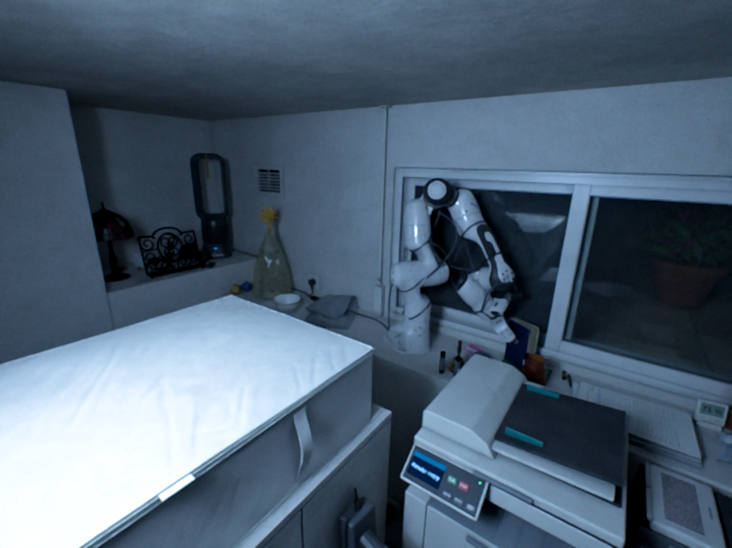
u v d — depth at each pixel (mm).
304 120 1897
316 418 665
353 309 1945
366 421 821
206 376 635
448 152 1484
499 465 774
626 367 1296
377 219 1766
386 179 1685
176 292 1904
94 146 1903
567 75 1008
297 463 646
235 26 709
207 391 598
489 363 1080
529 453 779
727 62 854
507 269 1303
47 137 1377
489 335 1571
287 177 2066
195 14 656
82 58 964
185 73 1100
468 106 1398
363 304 1943
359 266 1900
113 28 737
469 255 1432
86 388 594
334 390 693
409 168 1617
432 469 799
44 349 1492
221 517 523
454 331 1654
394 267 1411
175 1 604
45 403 555
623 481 742
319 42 789
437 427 855
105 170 1962
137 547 425
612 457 746
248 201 2323
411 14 631
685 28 661
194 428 522
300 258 2155
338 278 2008
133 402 563
